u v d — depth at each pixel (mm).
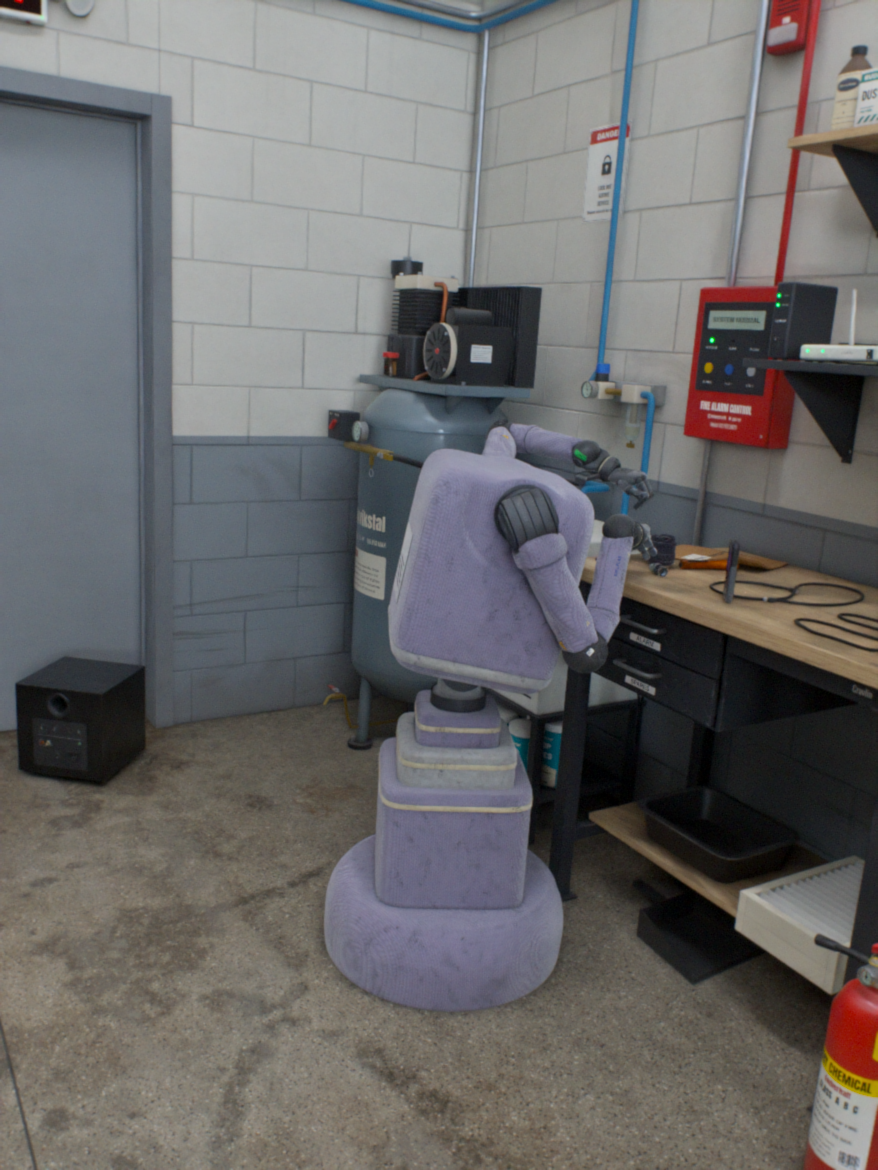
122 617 3619
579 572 2065
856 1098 1683
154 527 3450
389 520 3294
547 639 2079
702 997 2294
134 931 2409
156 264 3250
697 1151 1848
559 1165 1797
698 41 2752
